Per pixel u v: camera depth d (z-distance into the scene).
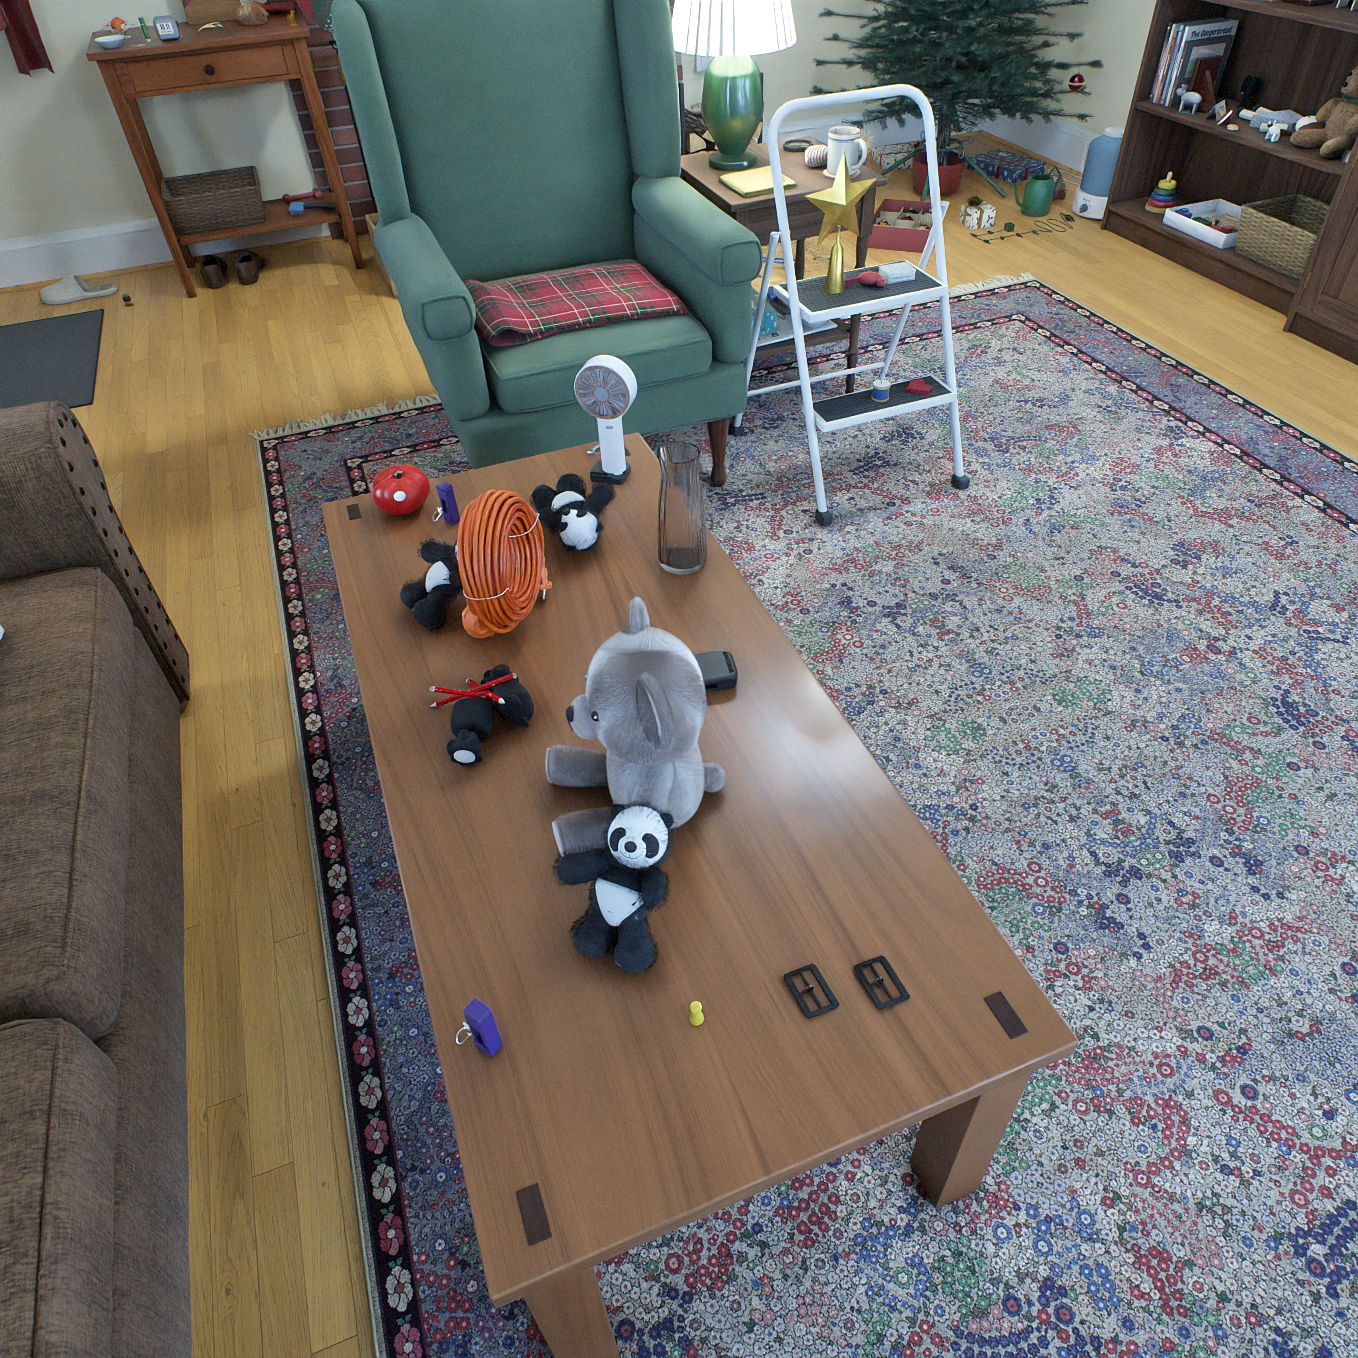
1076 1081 1.420
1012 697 1.994
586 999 1.053
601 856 1.071
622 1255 1.276
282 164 3.882
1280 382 2.923
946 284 2.383
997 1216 1.293
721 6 2.286
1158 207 3.707
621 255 2.656
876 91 2.199
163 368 3.259
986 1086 0.980
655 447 2.765
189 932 1.661
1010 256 3.710
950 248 3.790
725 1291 1.241
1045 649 2.096
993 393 2.925
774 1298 1.234
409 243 2.194
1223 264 3.420
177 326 3.505
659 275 2.539
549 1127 0.956
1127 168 3.732
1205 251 3.459
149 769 1.617
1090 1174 1.328
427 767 1.305
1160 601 2.198
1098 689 2.003
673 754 1.078
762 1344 1.199
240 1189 1.356
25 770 1.327
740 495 2.572
